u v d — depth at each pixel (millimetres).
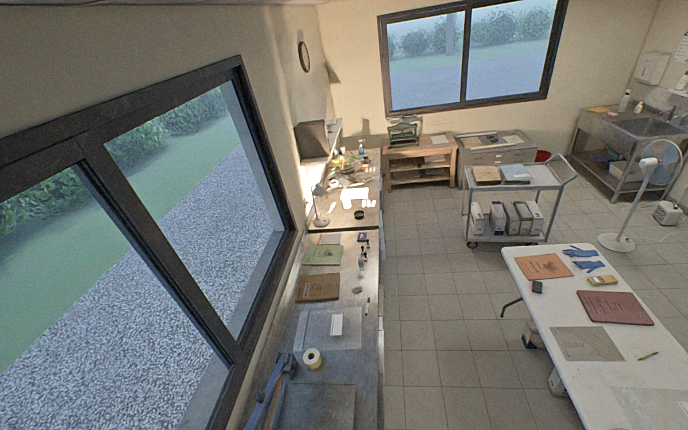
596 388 1542
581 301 1954
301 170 2808
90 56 884
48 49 775
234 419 1465
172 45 1228
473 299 2941
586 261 2204
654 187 3621
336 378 1630
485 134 4608
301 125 2692
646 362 1605
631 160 3424
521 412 2116
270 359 1782
